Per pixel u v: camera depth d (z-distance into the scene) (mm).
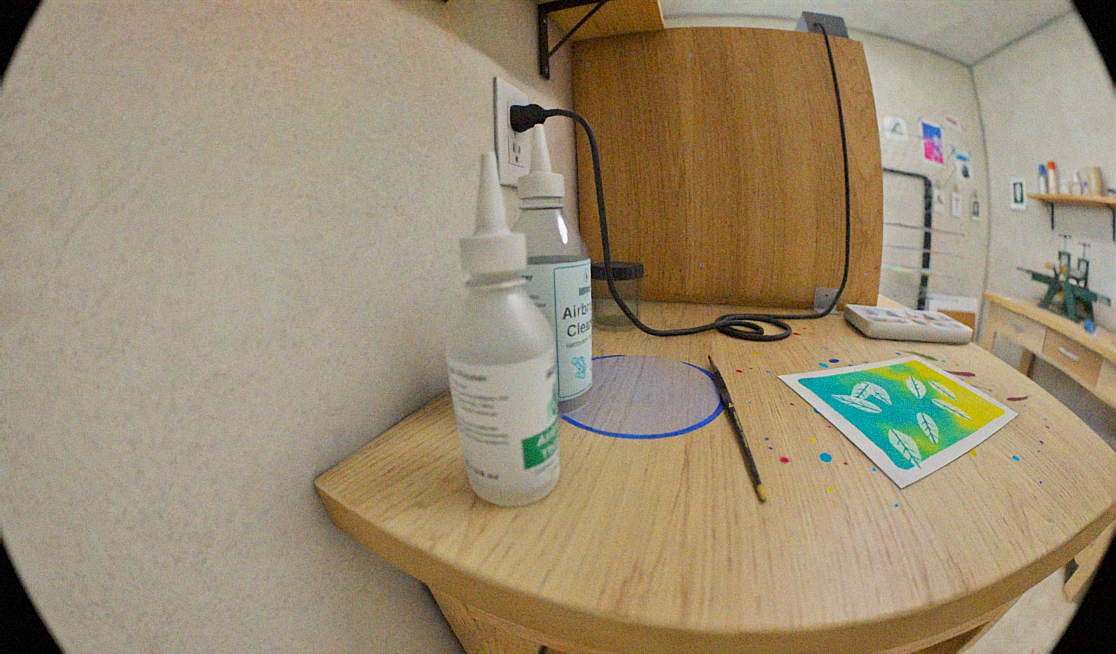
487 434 133
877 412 170
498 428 132
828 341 314
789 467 147
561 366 211
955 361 206
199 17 57
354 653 142
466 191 279
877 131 331
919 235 1381
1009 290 887
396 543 124
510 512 140
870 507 102
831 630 58
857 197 374
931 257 1365
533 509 142
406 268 223
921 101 1121
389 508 137
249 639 78
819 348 298
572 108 505
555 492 153
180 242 85
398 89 192
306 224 149
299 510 138
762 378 252
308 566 134
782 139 402
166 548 59
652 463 170
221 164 98
